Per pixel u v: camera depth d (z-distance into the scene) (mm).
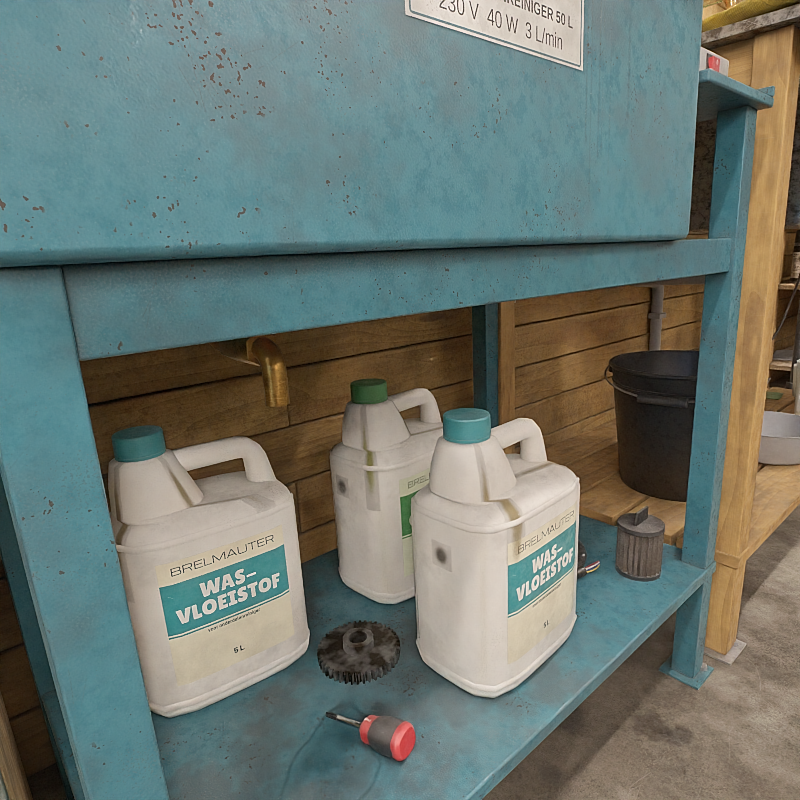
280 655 617
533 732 532
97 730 258
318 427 937
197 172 236
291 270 292
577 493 617
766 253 722
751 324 752
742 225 676
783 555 1151
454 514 538
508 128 358
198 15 226
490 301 400
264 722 560
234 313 276
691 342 1880
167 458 548
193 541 536
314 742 533
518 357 1266
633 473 1064
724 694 803
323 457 953
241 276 275
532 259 424
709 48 729
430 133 316
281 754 521
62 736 552
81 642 247
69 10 197
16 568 573
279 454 895
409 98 303
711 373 724
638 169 471
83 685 251
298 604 627
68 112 202
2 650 679
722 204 674
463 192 340
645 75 455
